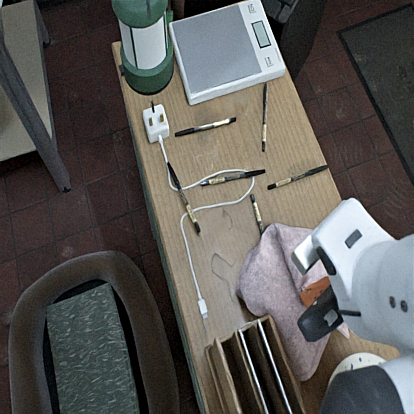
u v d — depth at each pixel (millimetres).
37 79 1620
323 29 2046
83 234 1673
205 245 743
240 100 844
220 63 838
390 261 383
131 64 793
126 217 1703
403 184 1787
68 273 1514
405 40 2031
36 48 1667
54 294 1514
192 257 736
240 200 770
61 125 1830
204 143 809
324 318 512
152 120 787
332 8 2090
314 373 679
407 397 335
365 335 448
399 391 339
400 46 2018
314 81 1945
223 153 804
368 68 1970
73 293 1578
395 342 414
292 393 626
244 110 836
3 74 1170
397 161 1821
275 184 775
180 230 751
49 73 1916
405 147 1839
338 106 1905
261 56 850
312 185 787
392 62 1986
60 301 1486
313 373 664
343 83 1946
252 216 764
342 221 465
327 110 1896
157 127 783
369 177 1792
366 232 460
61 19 2017
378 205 1751
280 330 645
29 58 1650
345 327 684
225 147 808
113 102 1876
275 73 848
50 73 1916
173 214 760
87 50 1963
